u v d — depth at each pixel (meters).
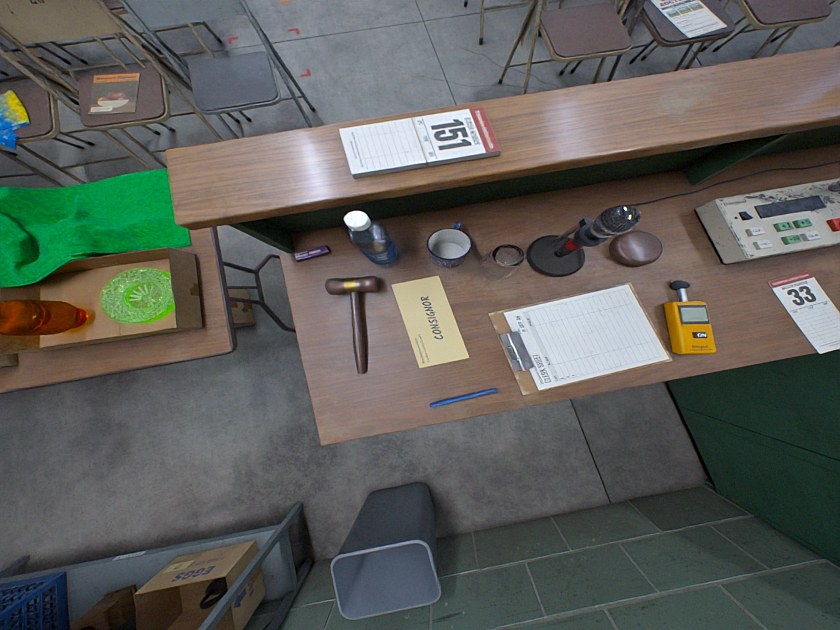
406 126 0.356
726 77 0.380
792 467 0.863
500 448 1.298
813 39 1.735
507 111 0.371
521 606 0.884
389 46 1.739
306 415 1.329
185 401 1.343
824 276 0.530
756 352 0.504
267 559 1.080
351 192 0.350
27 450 1.305
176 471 1.285
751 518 1.050
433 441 1.305
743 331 0.511
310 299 0.526
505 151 0.360
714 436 1.106
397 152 0.348
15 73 1.713
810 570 0.840
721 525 1.043
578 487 1.265
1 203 0.641
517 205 0.561
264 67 1.155
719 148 0.499
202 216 0.344
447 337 0.510
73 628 0.954
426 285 0.528
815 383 0.743
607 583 0.906
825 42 1.730
